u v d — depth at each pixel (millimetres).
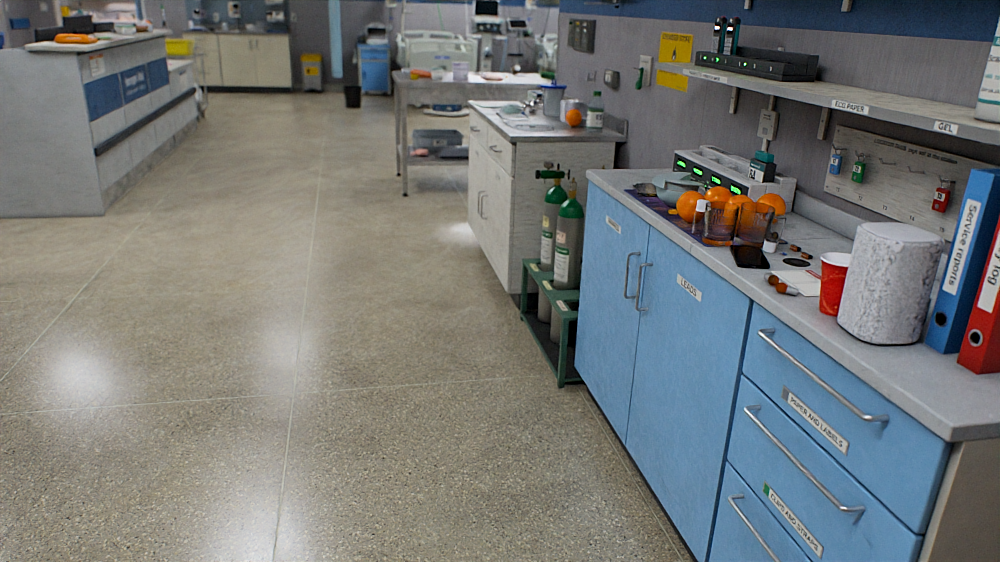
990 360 1177
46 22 10827
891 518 1174
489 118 3764
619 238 2313
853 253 1293
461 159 5773
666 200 2079
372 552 2018
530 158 3355
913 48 1670
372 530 2102
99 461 2361
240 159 6743
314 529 2097
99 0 13723
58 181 4757
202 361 3026
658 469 2090
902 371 1185
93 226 4687
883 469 1187
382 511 2181
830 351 1291
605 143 3405
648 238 2092
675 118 2894
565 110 3682
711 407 1758
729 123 2487
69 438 2476
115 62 5290
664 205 2124
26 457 2367
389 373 2988
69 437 2481
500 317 3562
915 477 1119
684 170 2448
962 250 1199
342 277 3994
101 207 4871
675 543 2096
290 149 7266
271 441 2502
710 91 2607
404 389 2869
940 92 1599
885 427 1179
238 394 2788
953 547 1130
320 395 2803
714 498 1764
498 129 3540
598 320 2549
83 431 2518
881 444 1189
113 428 2542
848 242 1853
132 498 2196
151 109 6210
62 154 4704
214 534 2062
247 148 7235
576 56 4091
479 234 4274
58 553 1971
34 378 2845
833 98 1585
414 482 2318
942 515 1098
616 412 2411
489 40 11749
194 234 4608
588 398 2855
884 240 1215
